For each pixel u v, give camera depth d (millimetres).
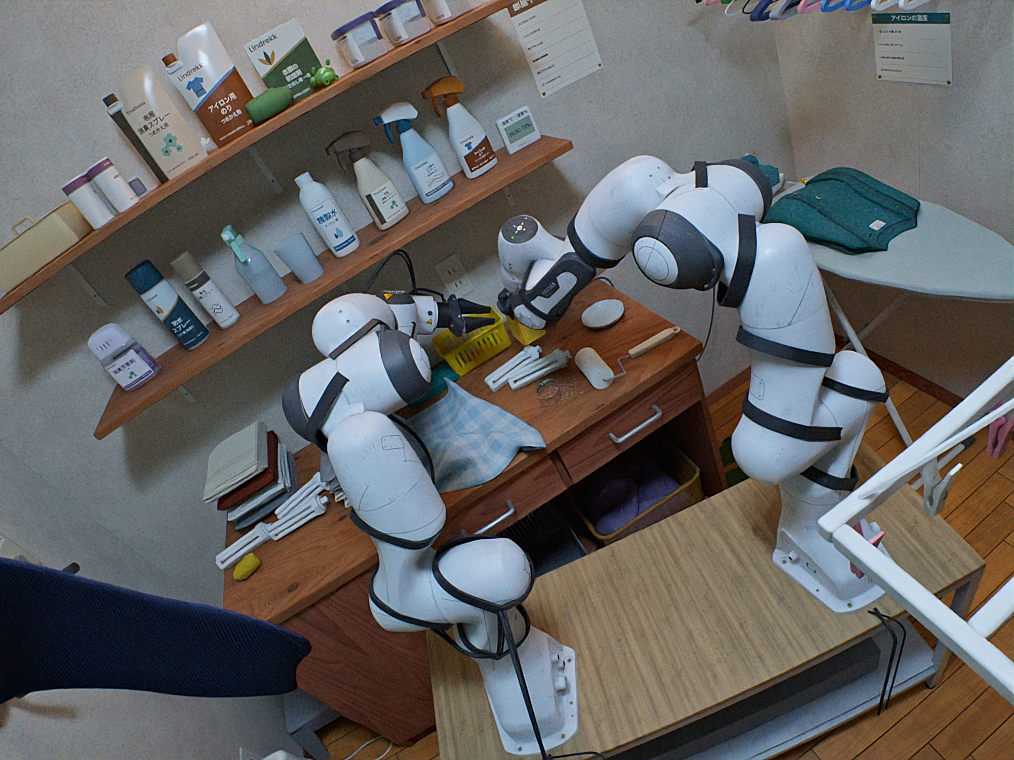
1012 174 1099
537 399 1280
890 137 1353
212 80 974
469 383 1439
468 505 1179
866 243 1206
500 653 835
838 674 1080
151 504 1439
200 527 1530
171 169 1015
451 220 1407
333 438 693
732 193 655
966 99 1101
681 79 1457
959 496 1452
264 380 1410
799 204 1327
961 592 868
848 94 1394
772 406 713
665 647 937
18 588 188
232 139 1035
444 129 1295
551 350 1401
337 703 1322
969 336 1465
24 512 1164
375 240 1204
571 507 1907
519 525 1790
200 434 1407
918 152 1301
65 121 986
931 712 1118
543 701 879
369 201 1184
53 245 938
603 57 1352
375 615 791
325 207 1139
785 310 635
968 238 1113
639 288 1732
